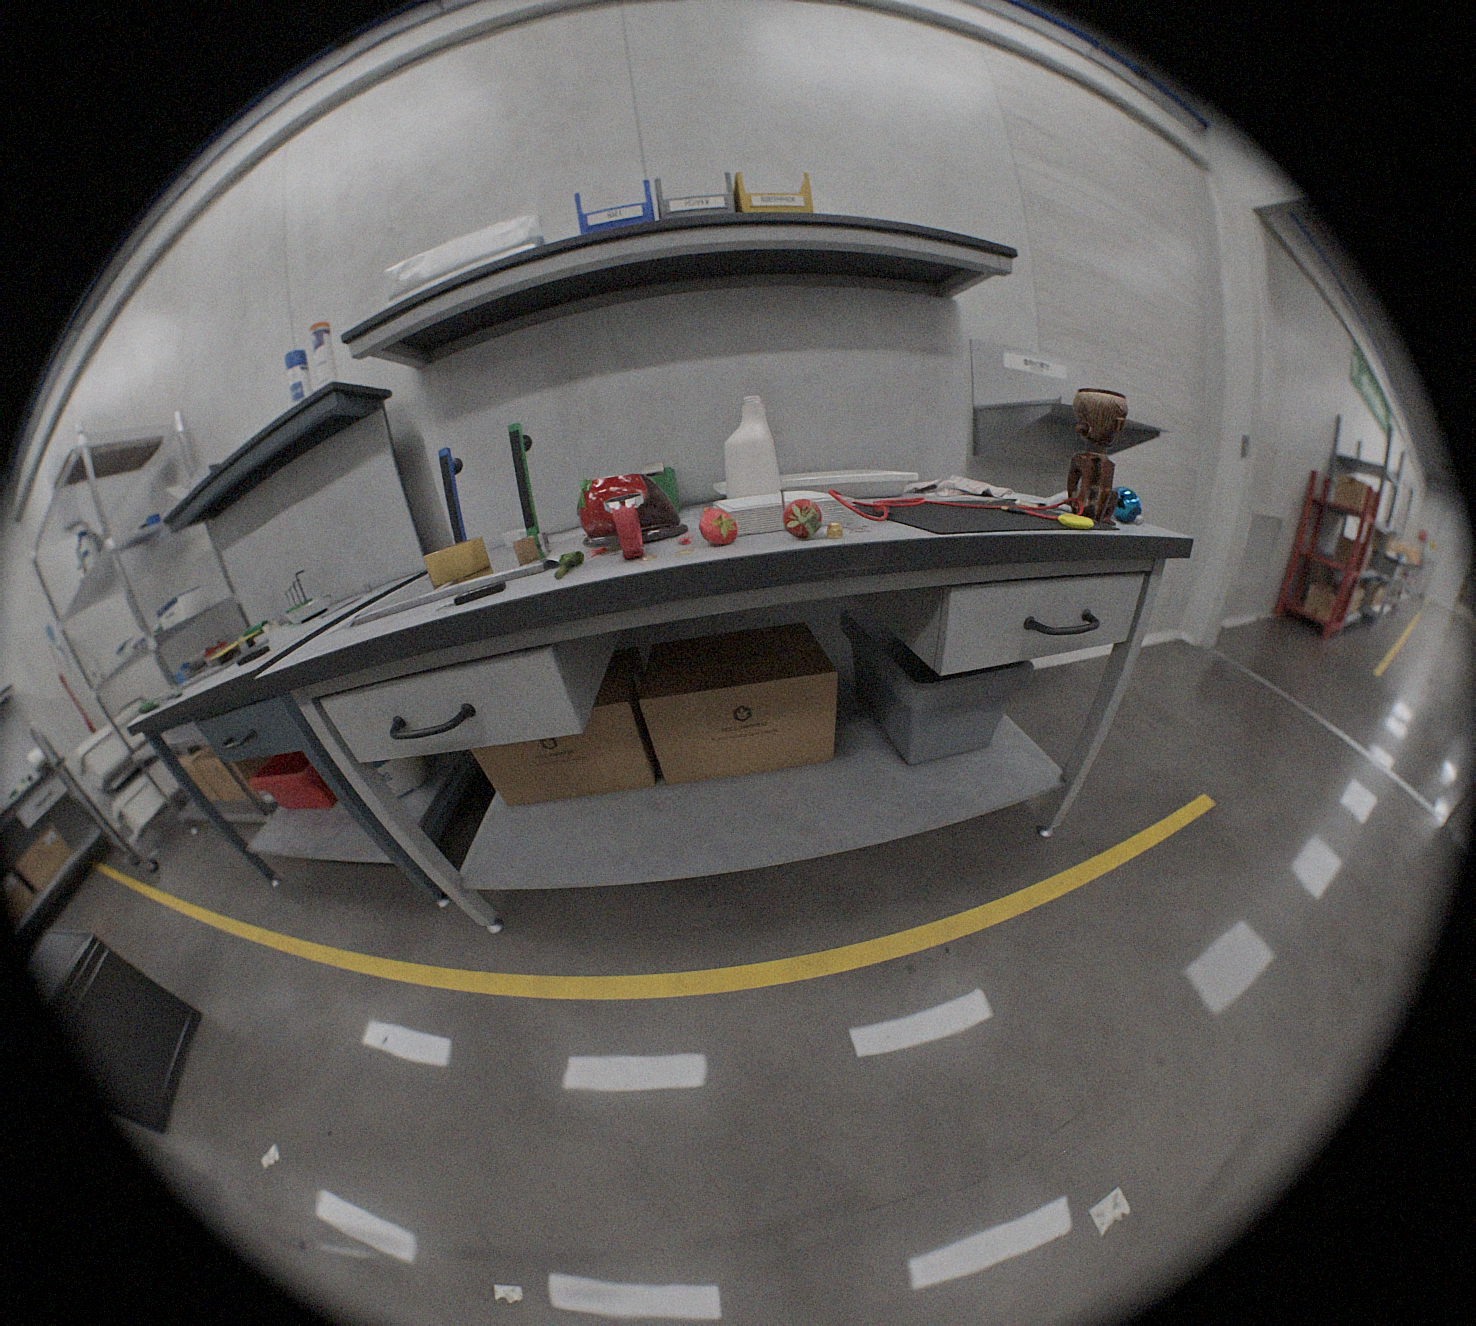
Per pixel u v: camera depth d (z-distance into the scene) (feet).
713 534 1.335
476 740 1.573
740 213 1.455
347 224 1.372
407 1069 1.481
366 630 1.324
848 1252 0.716
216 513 2.239
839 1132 1.278
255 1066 1.054
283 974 1.824
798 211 1.515
